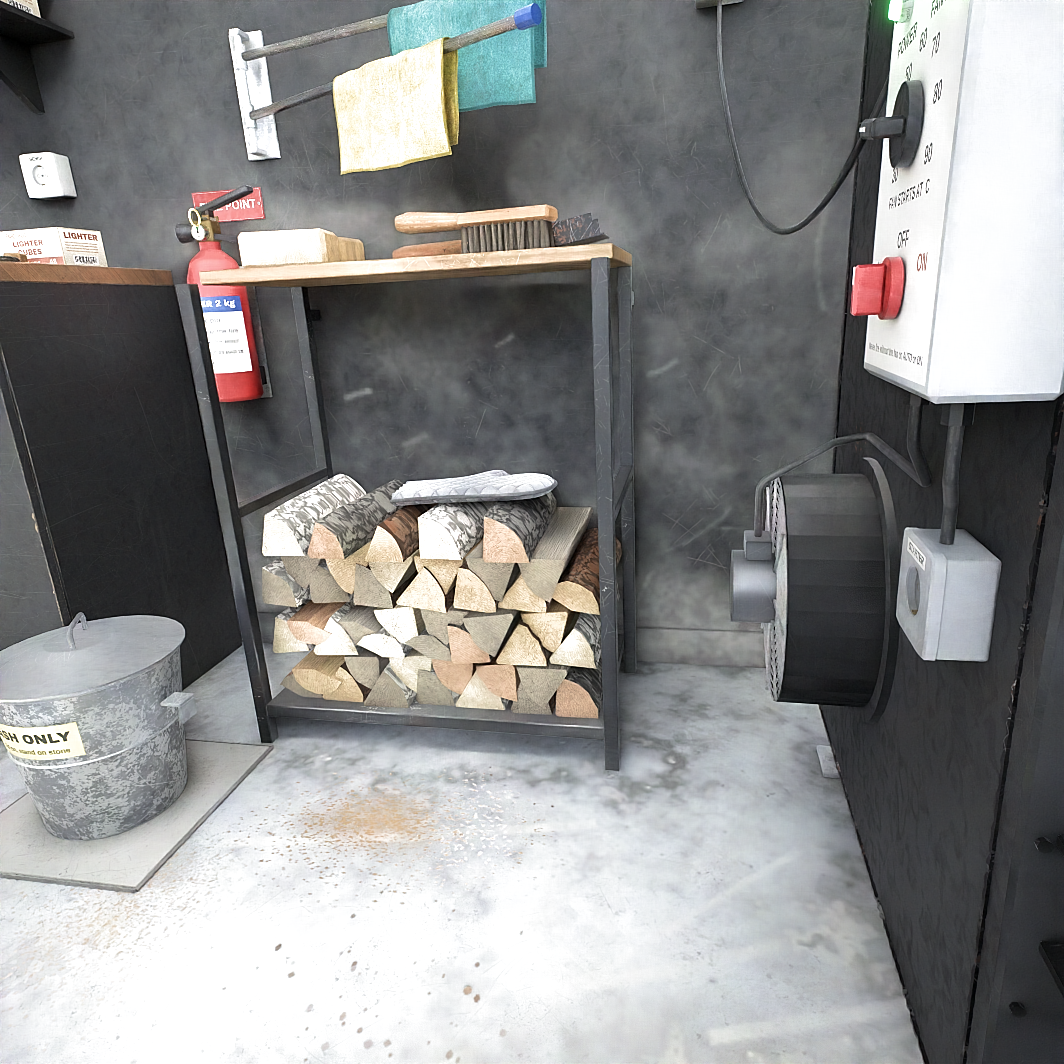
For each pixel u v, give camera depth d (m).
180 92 1.533
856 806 0.997
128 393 1.511
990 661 0.550
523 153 1.430
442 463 1.656
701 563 1.600
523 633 1.290
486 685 1.339
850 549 0.830
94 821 1.190
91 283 1.421
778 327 1.428
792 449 1.490
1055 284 0.422
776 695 0.912
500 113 1.418
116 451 1.482
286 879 1.101
